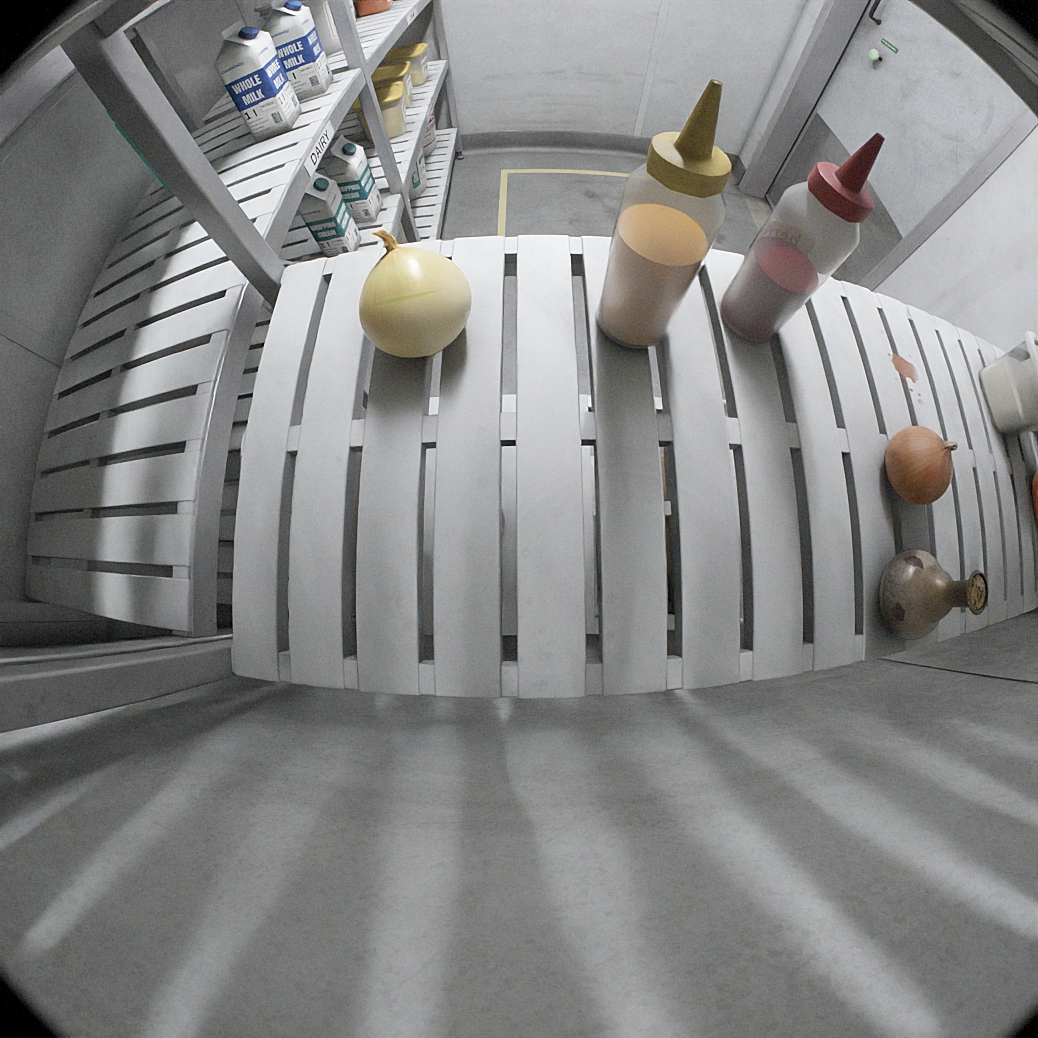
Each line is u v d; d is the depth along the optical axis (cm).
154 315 34.4
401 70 73.5
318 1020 5.1
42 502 31.2
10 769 7.9
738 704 38.2
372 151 83.3
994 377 30.8
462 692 29.5
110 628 50.9
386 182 80.9
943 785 13.5
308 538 30.9
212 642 30.0
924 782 14.8
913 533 31.2
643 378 32.7
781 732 28.8
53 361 34.1
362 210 74.5
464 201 146.2
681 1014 6.1
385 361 32.9
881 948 5.7
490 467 31.7
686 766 25.6
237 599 30.2
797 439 32.4
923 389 33.4
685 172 15.8
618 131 139.0
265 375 32.8
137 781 15.1
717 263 34.6
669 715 37.5
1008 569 30.7
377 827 18.0
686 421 32.3
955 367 34.1
